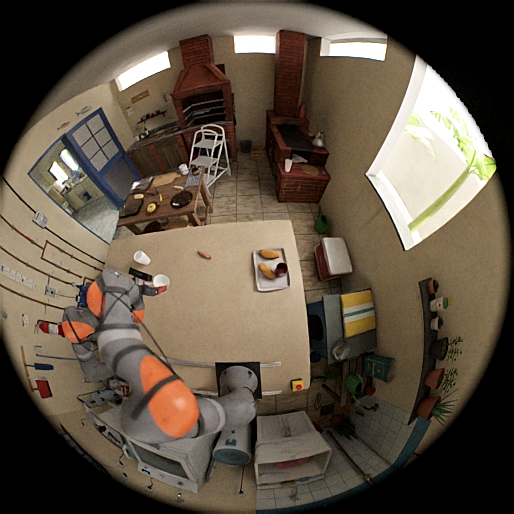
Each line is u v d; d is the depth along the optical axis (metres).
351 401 0.710
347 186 1.353
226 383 0.598
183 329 0.895
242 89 1.557
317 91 1.150
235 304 0.960
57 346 0.502
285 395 1.211
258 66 1.091
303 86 1.407
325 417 1.005
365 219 1.159
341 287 1.676
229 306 0.956
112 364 0.171
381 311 0.943
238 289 0.998
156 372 0.201
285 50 0.597
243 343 0.862
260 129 2.428
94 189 2.328
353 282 1.422
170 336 0.873
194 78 1.007
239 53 0.813
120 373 0.170
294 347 0.839
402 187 2.214
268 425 0.879
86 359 0.344
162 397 0.157
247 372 0.730
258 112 2.047
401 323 0.685
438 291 0.394
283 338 0.866
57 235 0.789
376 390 0.689
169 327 0.898
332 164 1.543
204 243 1.136
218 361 0.815
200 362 0.809
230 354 0.834
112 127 1.262
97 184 1.480
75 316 0.336
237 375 0.676
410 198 2.047
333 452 0.423
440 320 0.308
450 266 0.311
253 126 2.357
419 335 0.478
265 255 1.039
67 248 0.996
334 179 1.589
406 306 0.667
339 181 1.488
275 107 1.694
